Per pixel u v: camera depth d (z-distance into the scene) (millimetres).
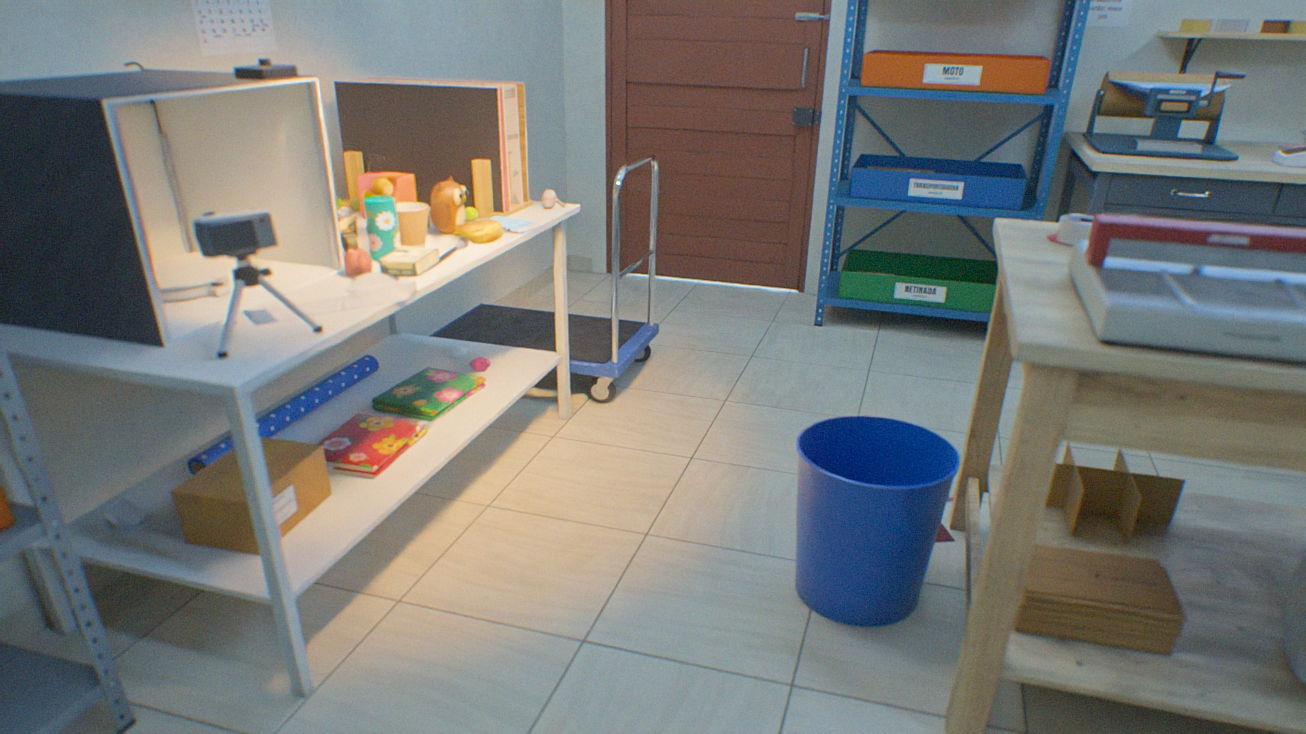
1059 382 1312
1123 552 1921
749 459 2688
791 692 1776
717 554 2220
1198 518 2056
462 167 2437
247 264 1494
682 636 1929
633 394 3119
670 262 4377
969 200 3434
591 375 3270
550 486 2517
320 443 2151
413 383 2496
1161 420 1305
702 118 4035
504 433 2820
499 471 2592
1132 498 1952
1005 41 3547
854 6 3232
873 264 4044
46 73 1736
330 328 1618
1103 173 2935
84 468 1955
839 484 1807
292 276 1897
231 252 1462
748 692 1773
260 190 1935
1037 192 3757
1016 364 3446
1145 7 3363
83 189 1413
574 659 1854
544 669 1824
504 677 1800
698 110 4024
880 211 3980
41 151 1404
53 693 1551
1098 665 1585
